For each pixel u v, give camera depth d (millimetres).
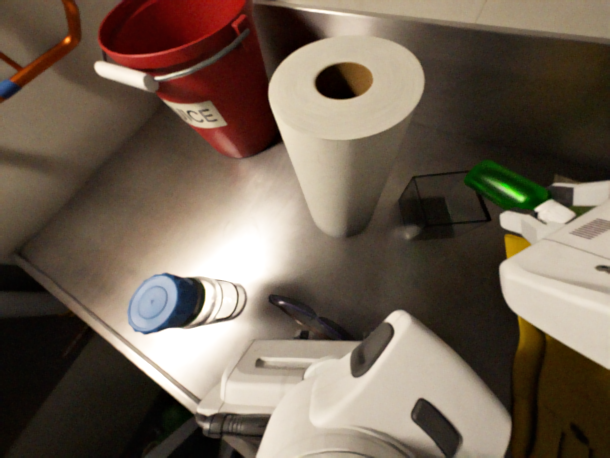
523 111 307
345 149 128
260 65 310
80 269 360
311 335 282
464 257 300
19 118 343
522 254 130
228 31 230
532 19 236
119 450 863
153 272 343
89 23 372
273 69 444
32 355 474
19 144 352
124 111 464
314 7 315
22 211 383
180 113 312
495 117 332
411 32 284
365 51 149
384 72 138
